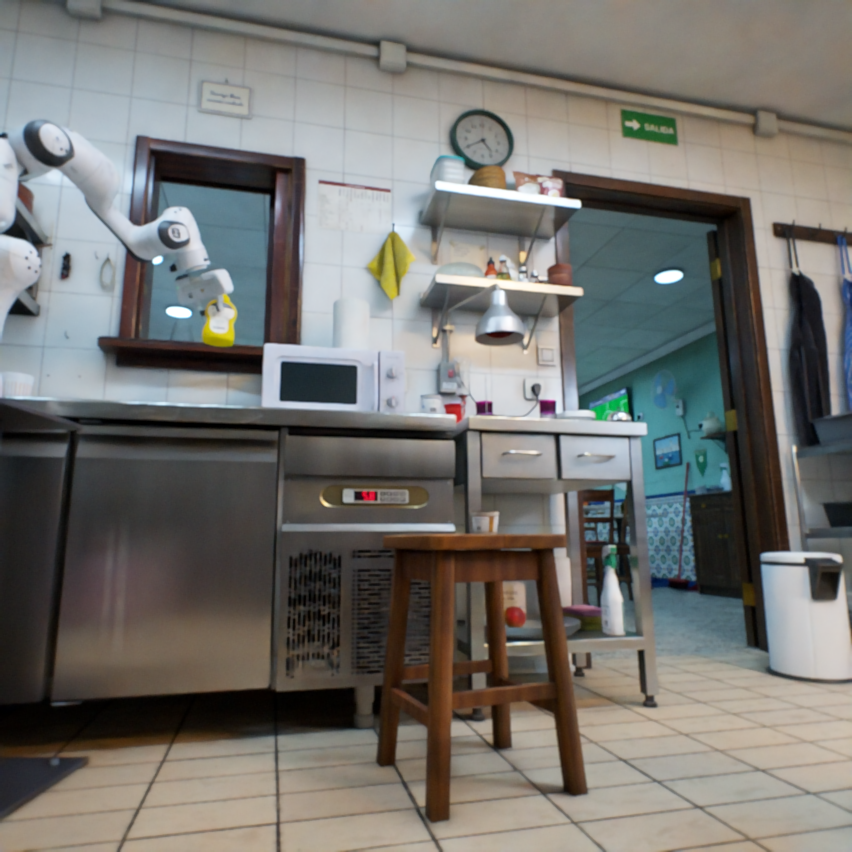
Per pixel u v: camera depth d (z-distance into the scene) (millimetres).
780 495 2707
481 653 1715
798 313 2908
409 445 1754
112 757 1420
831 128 3212
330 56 2591
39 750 1472
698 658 2561
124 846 1001
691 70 2811
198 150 2359
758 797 1175
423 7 2470
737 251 2957
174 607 1536
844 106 3051
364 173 2530
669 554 6623
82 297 2181
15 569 1469
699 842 1002
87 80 2327
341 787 1238
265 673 1557
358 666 1682
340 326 2162
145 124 2349
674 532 6555
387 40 2632
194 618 1542
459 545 1191
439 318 2492
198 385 2221
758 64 2778
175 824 1079
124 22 2403
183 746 1493
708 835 1025
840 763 1351
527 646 1750
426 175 2596
